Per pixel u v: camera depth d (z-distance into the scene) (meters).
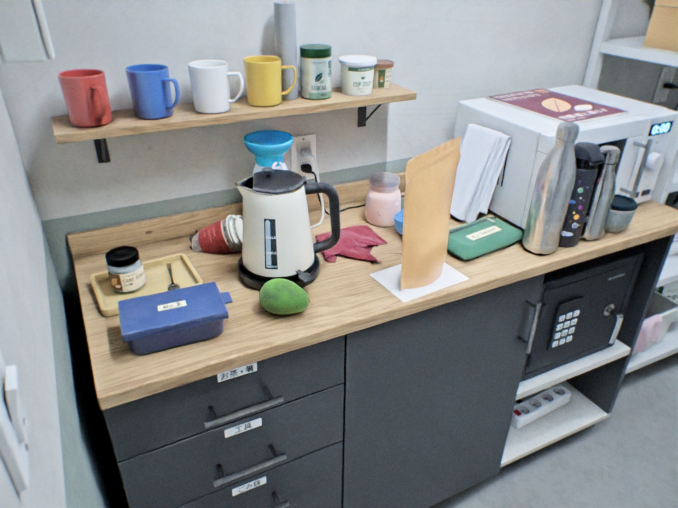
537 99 1.491
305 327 1.045
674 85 1.894
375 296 1.138
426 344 1.235
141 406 0.955
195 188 1.325
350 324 1.066
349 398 1.199
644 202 1.558
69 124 1.073
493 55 1.546
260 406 1.026
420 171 1.046
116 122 1.089
